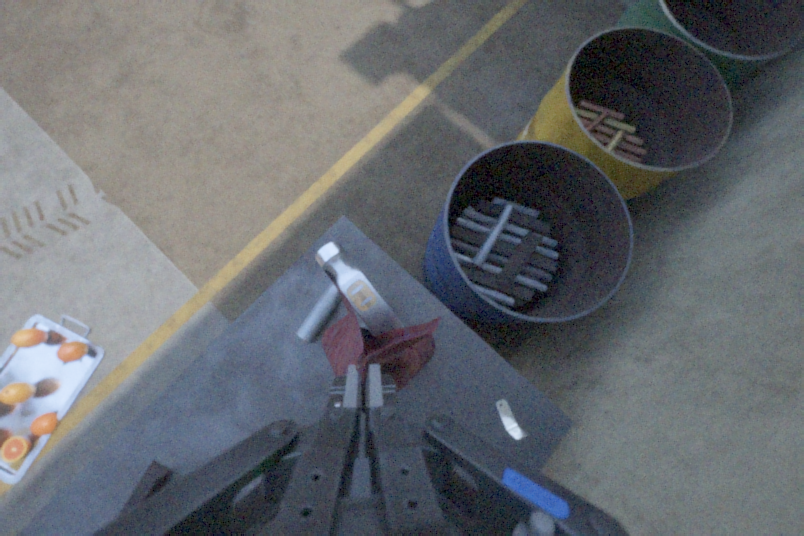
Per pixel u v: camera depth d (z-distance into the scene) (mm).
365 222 1258
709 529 345
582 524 69
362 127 1356
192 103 1354
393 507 66
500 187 969
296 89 1388
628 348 670
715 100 809
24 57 1377
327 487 70
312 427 105
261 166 1298
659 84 920
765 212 632
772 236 572
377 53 1447
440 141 1354
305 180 1290
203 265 1196
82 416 1063
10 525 987
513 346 1167
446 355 556
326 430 96
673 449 440
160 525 65
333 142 1335
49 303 1144
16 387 1013
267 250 1218
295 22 1471
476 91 1419
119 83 1363
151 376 1100
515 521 80
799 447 334
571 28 1521
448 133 1364
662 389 526
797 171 643
